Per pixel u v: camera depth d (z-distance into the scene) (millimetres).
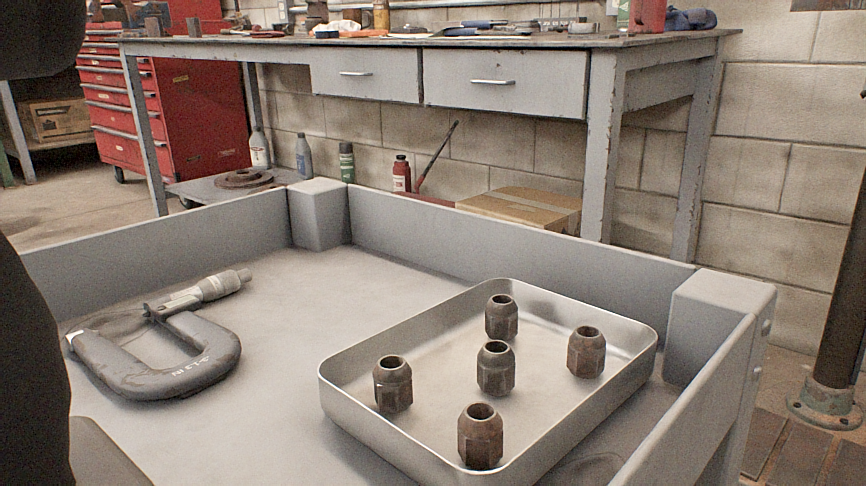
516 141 2172
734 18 1589
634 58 1194
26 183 3823
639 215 1935
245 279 483
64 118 4047
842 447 1280
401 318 432
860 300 1266
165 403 342
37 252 416
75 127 4109
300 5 2759
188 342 393
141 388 334
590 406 286
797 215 1627
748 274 1762
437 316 380
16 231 2947
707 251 1821
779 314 1737
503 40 1246
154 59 2856
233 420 326
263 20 2978
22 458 158
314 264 533
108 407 340
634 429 311
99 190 3650
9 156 4271
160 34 2346
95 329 426
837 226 1573
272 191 550
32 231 2942
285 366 376
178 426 323
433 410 318
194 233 501
